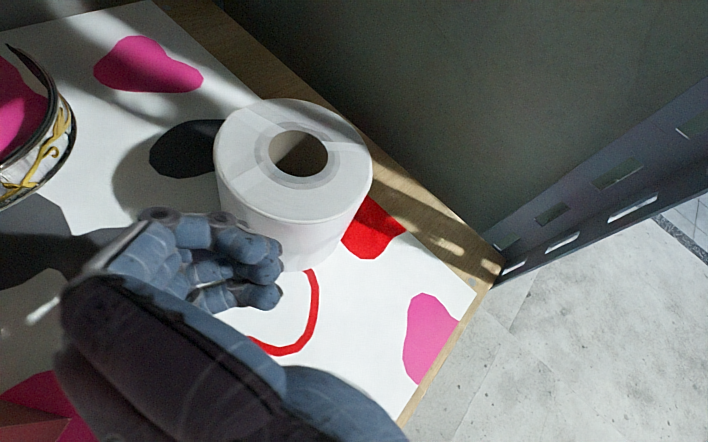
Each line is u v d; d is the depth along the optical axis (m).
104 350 0.061
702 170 0.158
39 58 0.238
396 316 0.233
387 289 0.240
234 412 0.054
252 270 0.127
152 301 0.067
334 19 0.284
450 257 0.272
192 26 0.301
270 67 0.308
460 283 0.262
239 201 0.154
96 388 0.066
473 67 0.235
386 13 0.251
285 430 0.054
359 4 0.260
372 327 0.224
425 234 0.275
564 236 0.233
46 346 0.168
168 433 0.057
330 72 0.324
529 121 0.234
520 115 0.235
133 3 0.289
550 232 0.248
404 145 0.323
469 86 0.246
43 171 0.197
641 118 0.192
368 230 0.258
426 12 0.232
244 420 0.054
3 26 0.249
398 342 0.225
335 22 0.285
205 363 0.058
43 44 0.244
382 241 0.257
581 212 0.223
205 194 0.230
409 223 0.275
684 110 0.159
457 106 0.262
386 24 0.257
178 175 0.230
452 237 0.283
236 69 0.294
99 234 0.198
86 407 0.066
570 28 0.188
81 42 0.255
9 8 0.244
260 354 0.064
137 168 0.224
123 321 0.063
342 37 0.290
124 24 0.276
